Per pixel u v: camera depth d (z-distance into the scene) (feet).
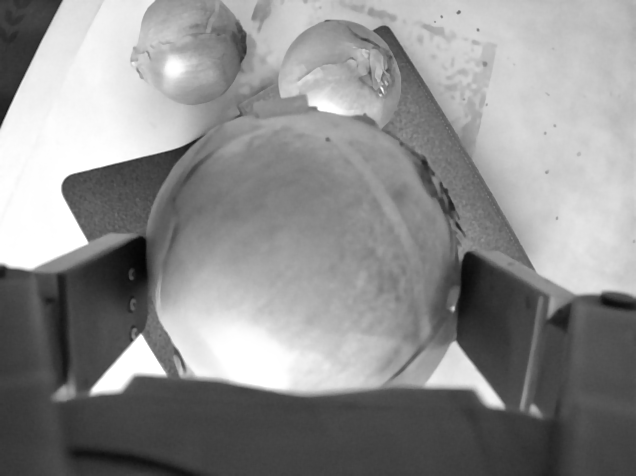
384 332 0.256
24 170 1.097
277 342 0.250
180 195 0.283
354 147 0.283
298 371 0.254
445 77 1.156
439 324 0.282
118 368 1.099
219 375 0.273
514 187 1.157
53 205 1.099
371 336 0.254
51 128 1.103
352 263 0.248
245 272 0.248
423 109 1.068
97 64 1.113
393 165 0.291
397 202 0.272
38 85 1.101
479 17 1.167
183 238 0.269
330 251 0.247
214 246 0.256
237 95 1.129
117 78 1.115
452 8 1.164
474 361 0.311
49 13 1.791
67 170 1.103
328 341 0.249
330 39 0.845
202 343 0.267
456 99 1.156
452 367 1.137
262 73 1.133
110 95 1.113
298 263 0.245
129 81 1.116
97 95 1.111
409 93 1.067
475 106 1.158
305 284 0.245
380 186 0.271
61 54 1.106
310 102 0.865
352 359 0.255
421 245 0.271
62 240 1.099
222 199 0.261
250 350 0.254
